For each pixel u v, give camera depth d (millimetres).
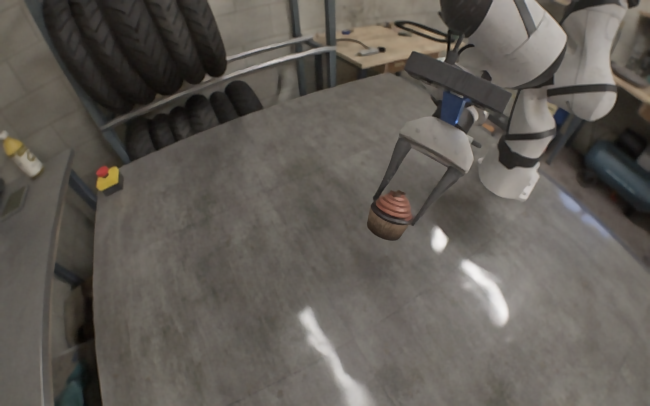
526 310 456
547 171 1733
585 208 609
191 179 745
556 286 478
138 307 499
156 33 700
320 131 856
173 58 800
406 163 744
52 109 1010
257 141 840
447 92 280
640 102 1247
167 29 698
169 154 831
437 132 354
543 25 223
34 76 862
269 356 442
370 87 1045
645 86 977
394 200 348
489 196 653
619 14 284
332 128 864
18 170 951
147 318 484
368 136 830
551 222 586
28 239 507
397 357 430
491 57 287
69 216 1306
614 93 335
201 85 1033
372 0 1568
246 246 594
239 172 751
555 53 232
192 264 567
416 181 698
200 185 726
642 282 442
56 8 510
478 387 379
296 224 627
